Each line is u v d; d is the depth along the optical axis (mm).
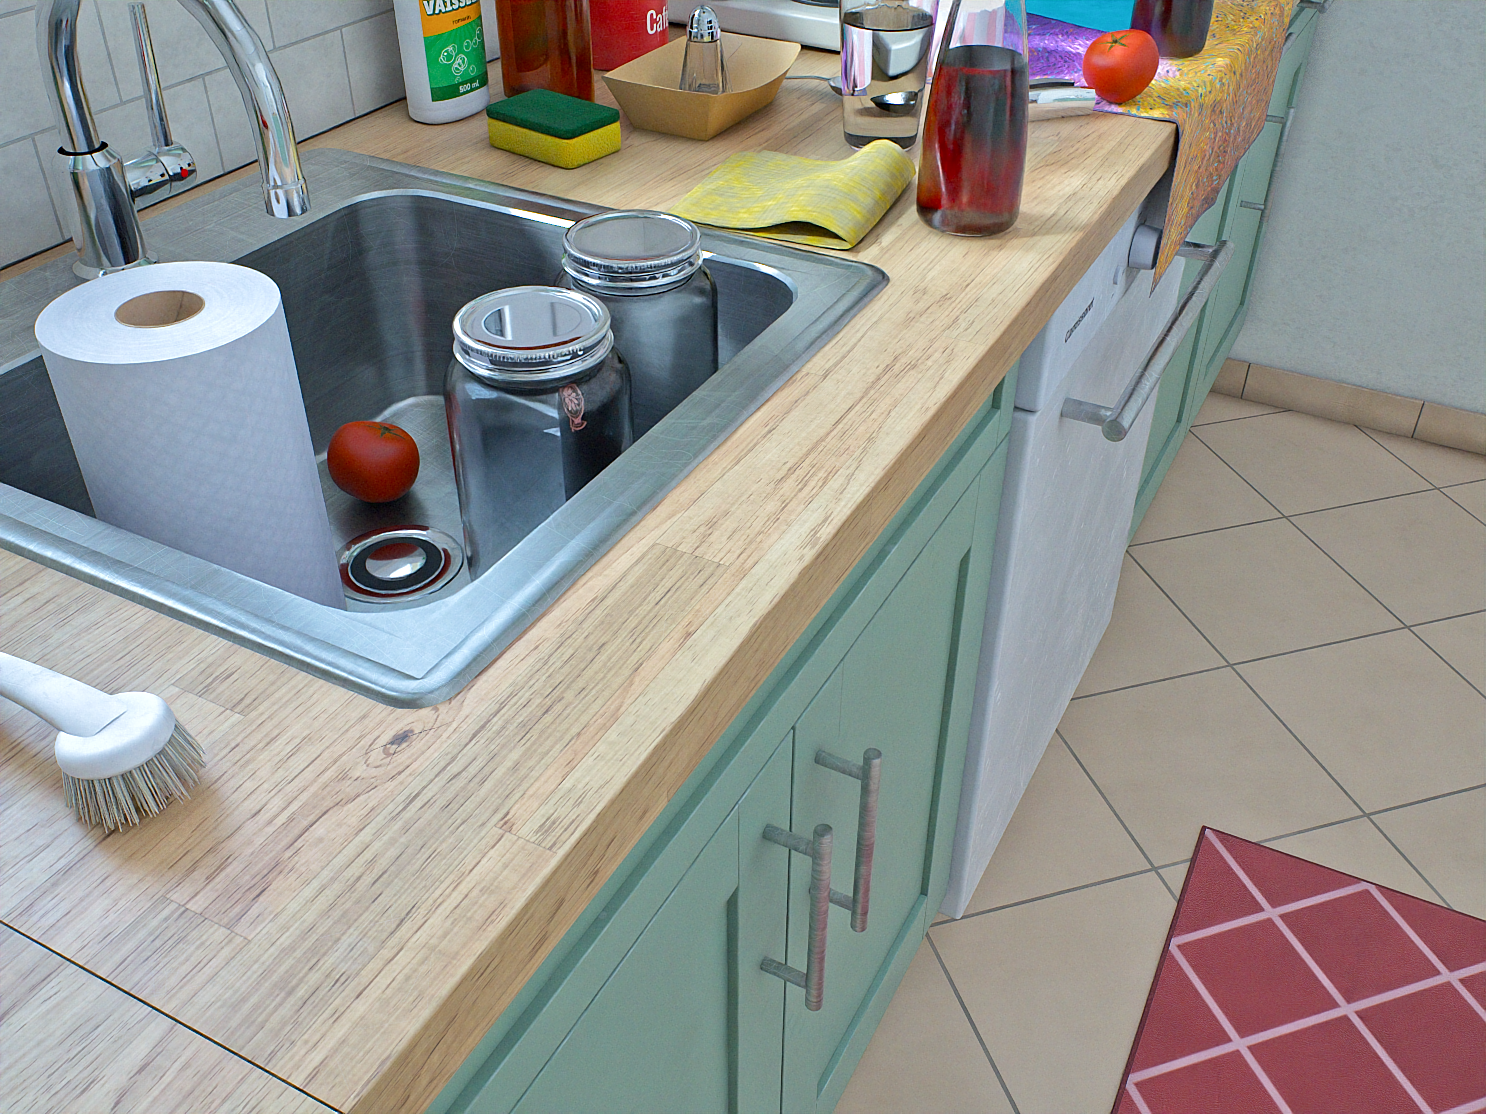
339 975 457
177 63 989
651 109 1122
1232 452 2468
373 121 1160
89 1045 435
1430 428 2486
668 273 848
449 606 616
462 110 1158
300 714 561
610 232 877
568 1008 643
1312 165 2357
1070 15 1442
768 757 800
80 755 492
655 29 1272
